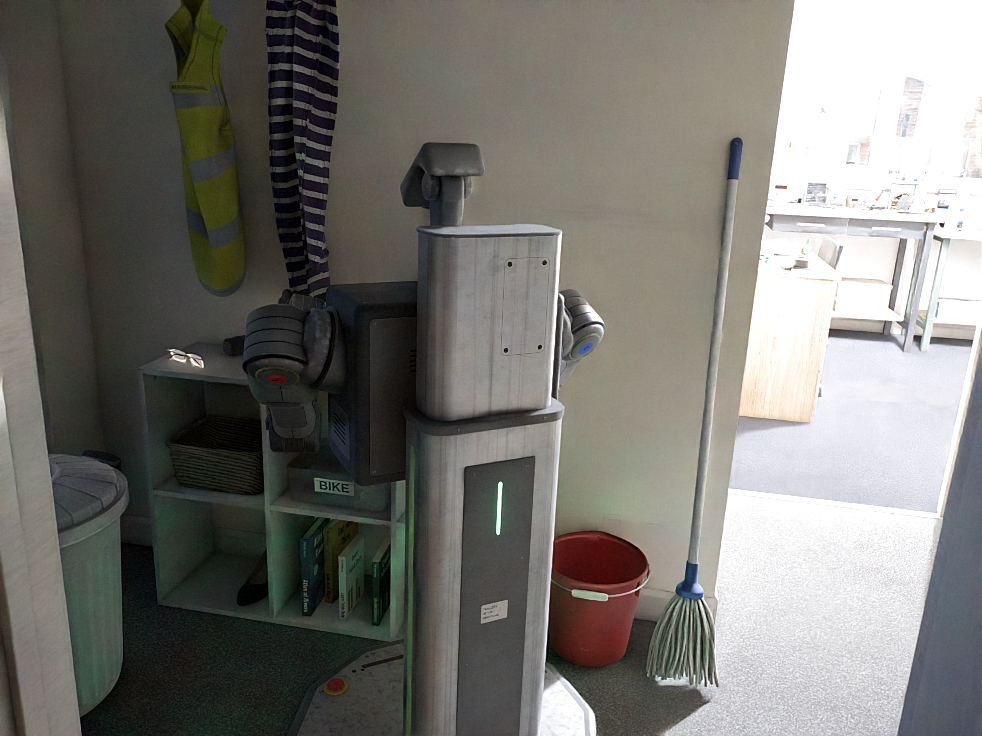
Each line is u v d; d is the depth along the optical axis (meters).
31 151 2.152
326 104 2.027
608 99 1.971
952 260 5.732
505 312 1.147
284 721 1.876
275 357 1.220
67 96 2.258
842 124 5.774
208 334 2.373
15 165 2.084
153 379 2.152
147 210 2.304
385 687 1.616
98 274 2.393
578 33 1.944
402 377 1.234
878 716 1.975
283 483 2.205
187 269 2.329
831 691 2.056
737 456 3.533
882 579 2.591
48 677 0.866
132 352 2.442
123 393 2.489
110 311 2.419
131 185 2.293
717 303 1.958
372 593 2.190
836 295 5.614
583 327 1.440
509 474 1.205
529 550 1.262
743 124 1.925
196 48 2.000
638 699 1.995
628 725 1.907
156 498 2.219
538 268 1.151
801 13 5.506
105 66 2.212
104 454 2.004
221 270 2.155
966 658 0.490
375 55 2.056
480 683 1.293
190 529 2.407
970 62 5.521
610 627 2.061
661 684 2.053
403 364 1.229
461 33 1.999
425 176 1.268
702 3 1.873
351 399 1.237
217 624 2.223
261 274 2.286
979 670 0.470
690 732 1.894
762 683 2.074
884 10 5.404
